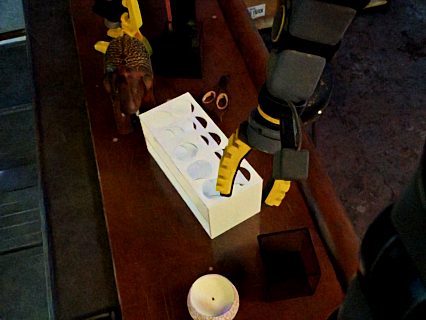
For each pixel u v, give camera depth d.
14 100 1.579
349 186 2.095
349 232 0.726
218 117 0.873
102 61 0.973
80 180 0.847
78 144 0.891
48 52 1.029
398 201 0.158
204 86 0.929
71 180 0.847
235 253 0.735
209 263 0.727
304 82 0.395
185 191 0.745
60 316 0.714
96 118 0.890
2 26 1.640
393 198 2.057
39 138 0.890
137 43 0.816
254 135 0.437
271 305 0.690
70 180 0.847
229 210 0.709
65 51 1.029
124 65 0.783
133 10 0.883
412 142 2.218
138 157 0.839
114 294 0.731
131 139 0.861
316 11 0.339
